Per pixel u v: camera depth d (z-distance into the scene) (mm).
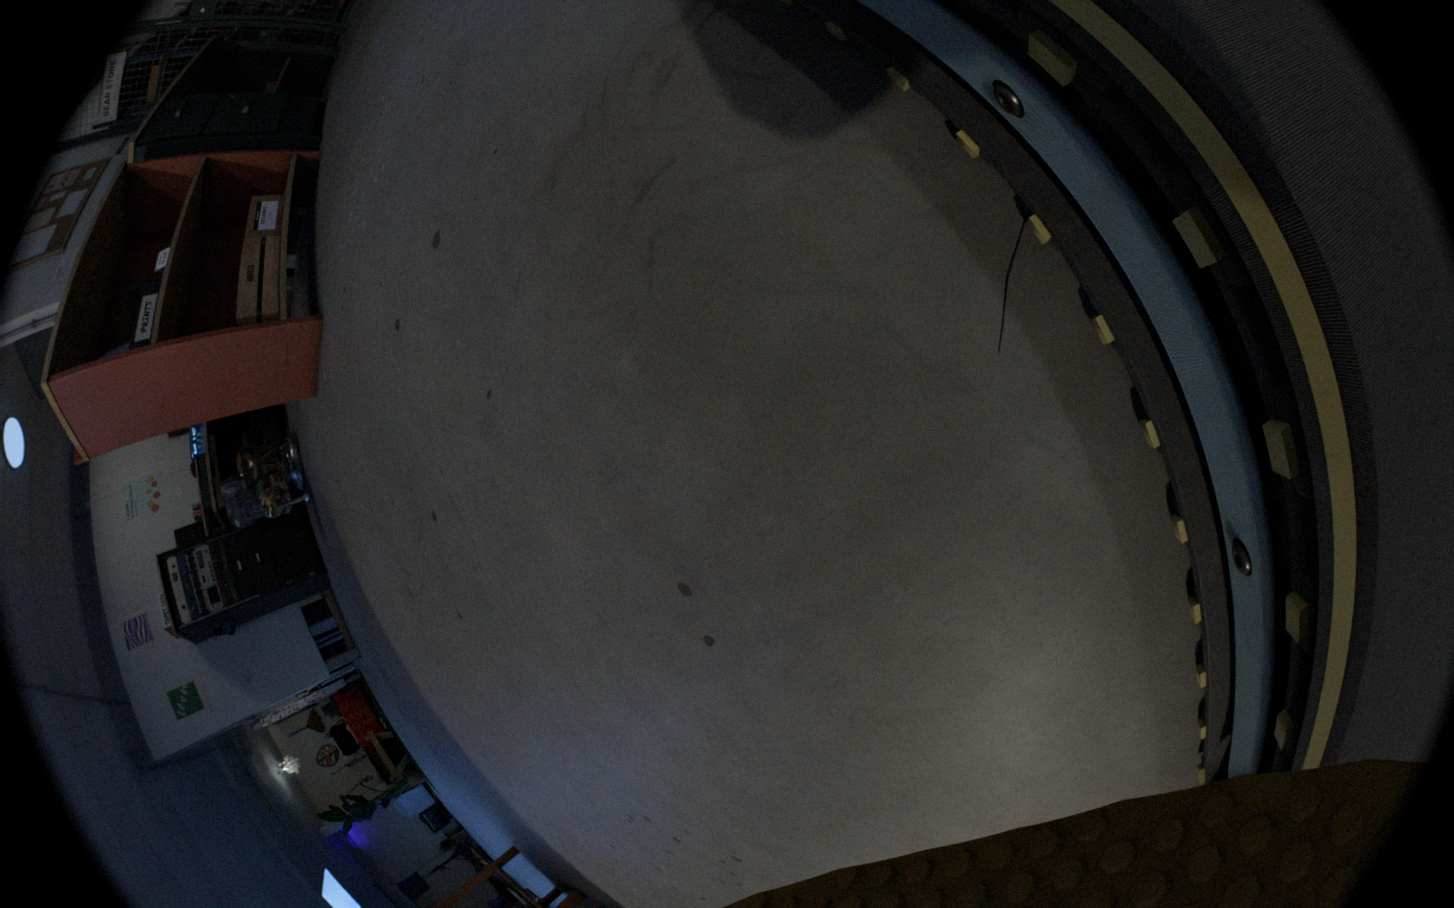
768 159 162
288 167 675
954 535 165
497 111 242
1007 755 168
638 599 270
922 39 83
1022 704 160
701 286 195
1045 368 132
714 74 159
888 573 183
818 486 190
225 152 405
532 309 259
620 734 339
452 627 511
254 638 1657
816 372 178
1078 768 147
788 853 278
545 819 650
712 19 148
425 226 326
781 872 294
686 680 269
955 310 144
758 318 185
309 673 1923
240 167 500
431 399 371
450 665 591
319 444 983
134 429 312
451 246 303
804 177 157
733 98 160
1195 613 102
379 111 398
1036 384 135
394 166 363
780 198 165
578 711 367
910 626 183
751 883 328
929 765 193
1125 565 127
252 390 646
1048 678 152
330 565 1738
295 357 706
